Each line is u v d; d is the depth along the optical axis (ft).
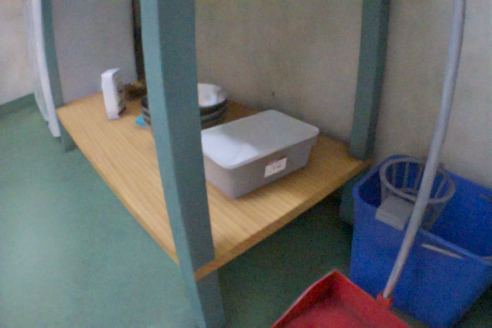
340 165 2.684
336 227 3.093
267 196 2.304
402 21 2.300
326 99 3.173
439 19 2.064
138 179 2.470
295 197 2.294
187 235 1.563
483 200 2.155
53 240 2.753
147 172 2.563
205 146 2.259
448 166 2.454
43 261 2.485
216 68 4.268
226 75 4.167
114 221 3.094
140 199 2.241
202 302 1.845
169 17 1.085
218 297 1.944
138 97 4.283
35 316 1.935
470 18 1.874
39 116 5.909
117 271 2.514
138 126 3.388
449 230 2.432
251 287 2.460
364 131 2.641
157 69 1.176
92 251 2.691
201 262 1.709
